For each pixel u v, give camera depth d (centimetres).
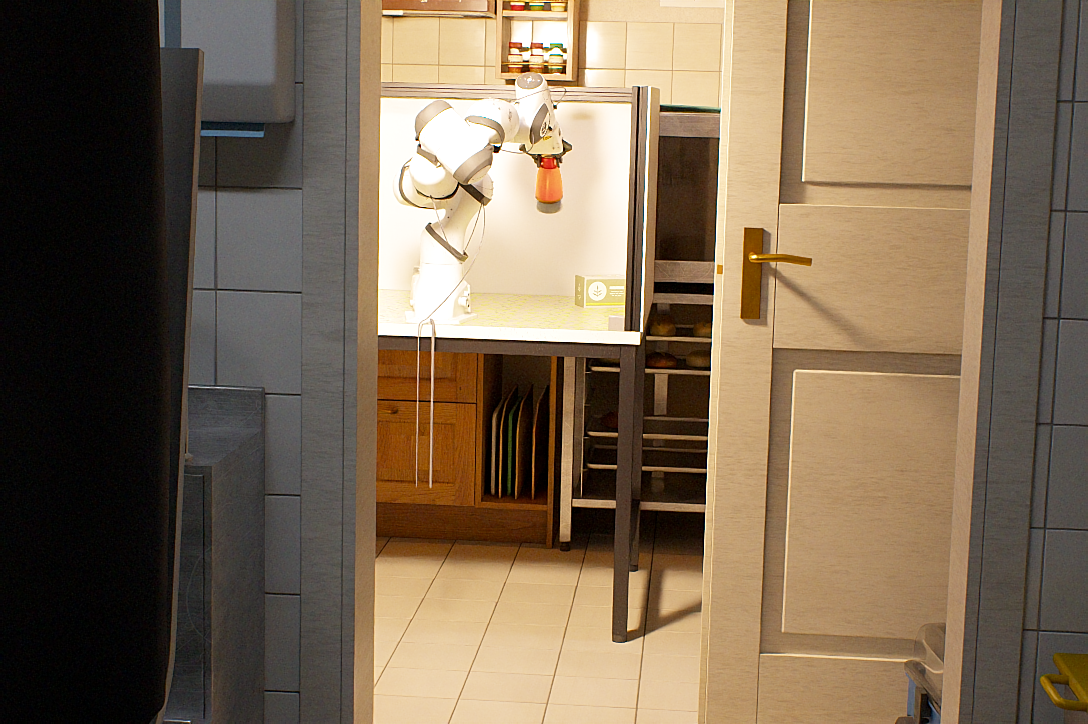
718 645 386.5
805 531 382.0
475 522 559.2
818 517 381.4
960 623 266.9
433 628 467.1
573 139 516.8
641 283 444.1
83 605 23.0
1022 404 258.4
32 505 22.5
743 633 385.7
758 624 385.1
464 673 431.5
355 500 269.1
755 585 384.0
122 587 23.3
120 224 22.7
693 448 603.6
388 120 521.2
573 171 518.1
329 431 268.0
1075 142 253.5
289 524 271.5
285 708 275.7
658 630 470.2
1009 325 257.0
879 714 385.6
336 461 268.5
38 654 22.9
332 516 269.8
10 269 22.1
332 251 264.1
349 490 269.0
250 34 248.2
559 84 589.8
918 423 376.7
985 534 261.5
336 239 263.8
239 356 268.5
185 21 248.8
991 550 261.7
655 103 475.9
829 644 385.6
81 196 22.3
